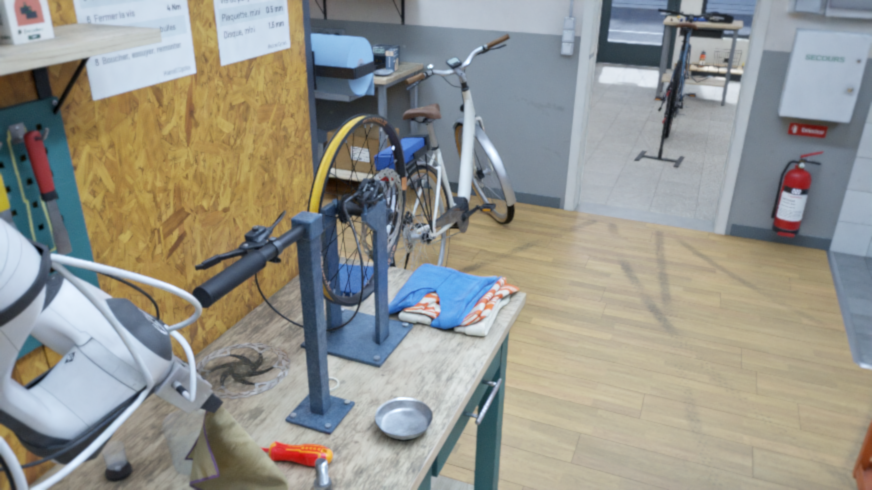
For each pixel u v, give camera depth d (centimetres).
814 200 409.4
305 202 184.5
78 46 91.9
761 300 360.5
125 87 120.7
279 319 165.8
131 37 100.0
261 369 147.3
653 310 349.8
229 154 151.1
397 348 155.2
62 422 71.2
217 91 143.8
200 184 143.9
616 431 265.8
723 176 436.4
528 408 277.9
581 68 429.3
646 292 366.9
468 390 141.7
